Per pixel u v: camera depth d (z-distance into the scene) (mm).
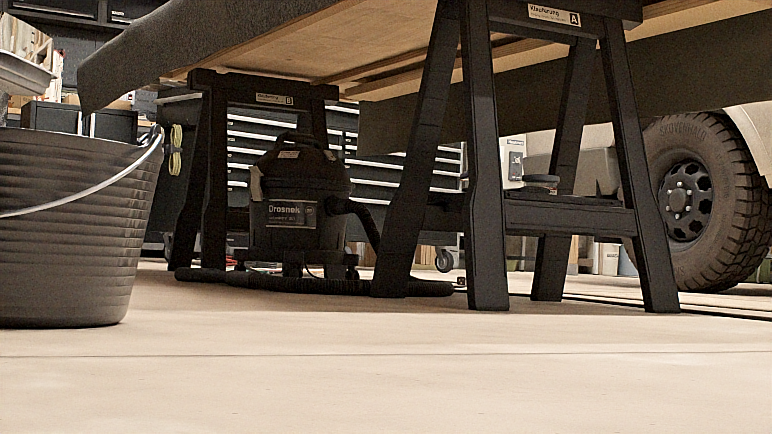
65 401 665
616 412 725
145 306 1694
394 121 4143
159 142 1263
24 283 1164
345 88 4217
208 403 683
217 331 1262
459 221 2471
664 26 2615
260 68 3836
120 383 760
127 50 3155
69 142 1162
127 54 3150
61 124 5557
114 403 665
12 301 1163
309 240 3121
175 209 5411
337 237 3189
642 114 2851
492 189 2131
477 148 2136
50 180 1159
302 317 1593
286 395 736
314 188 3115
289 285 2462
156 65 2852
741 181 3969
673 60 2774
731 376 1002
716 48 2624
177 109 5456
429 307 2073
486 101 2184
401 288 2435
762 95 2470
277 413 654
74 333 1149
